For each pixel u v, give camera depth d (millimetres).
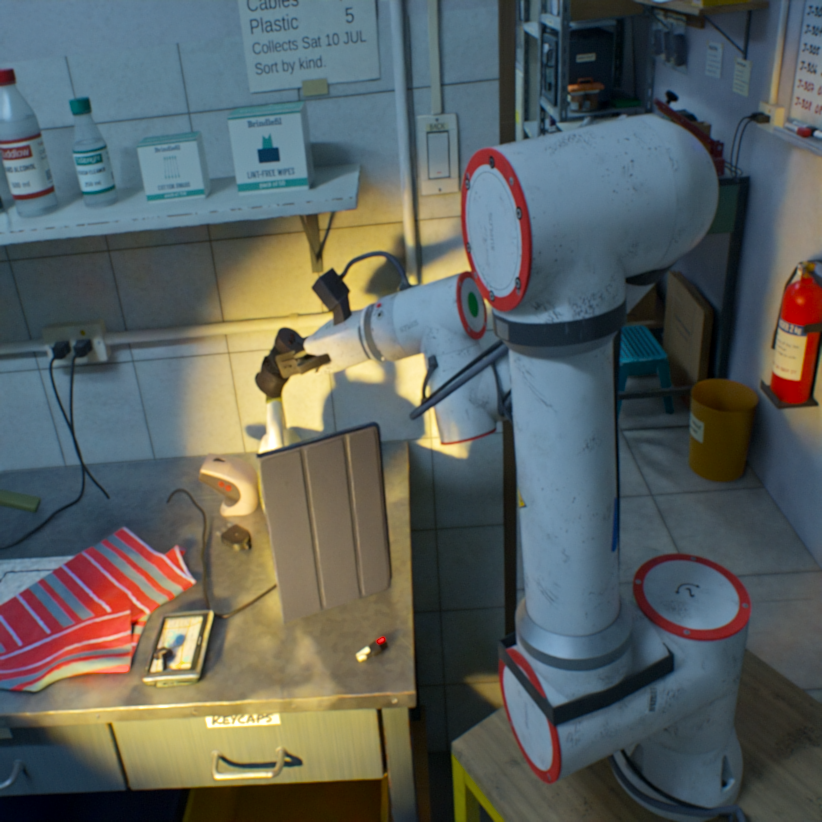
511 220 589
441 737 1909
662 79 3466
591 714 718
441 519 1647
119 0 1260
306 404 1546
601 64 3704
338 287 1074
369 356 1050
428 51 1273
